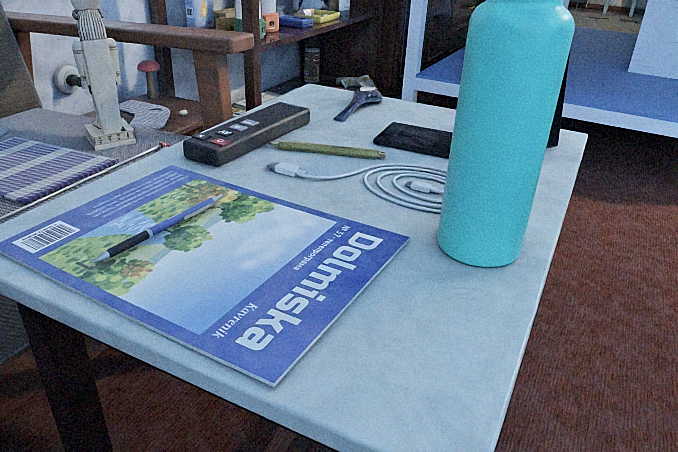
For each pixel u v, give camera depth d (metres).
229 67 2.047
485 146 0.402
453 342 0.371
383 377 0.340
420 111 0.812
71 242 0.454
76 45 0.797
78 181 0.752
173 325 0.369
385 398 0.325
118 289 0.402
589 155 2.038
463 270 0.448
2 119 1.021
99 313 0.383
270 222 0.497
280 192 0.559
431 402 0.324
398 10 2.269
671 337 1.142
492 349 0.366
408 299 0.411
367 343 0.367
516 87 0.375
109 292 0.399
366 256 0.450
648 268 1.373
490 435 0.304
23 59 1.068
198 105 1.562
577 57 2.462
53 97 1.418
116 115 0.864
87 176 0.780
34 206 0.695
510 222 0.430
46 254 0.437
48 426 0.887
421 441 0.299
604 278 1.326
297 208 0.523
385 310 0.398
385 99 0.859
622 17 5.354
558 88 0.388
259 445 0.873
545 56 0.365
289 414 0.316
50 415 0.906
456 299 0.413
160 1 1.607
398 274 0.439
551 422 0.935
